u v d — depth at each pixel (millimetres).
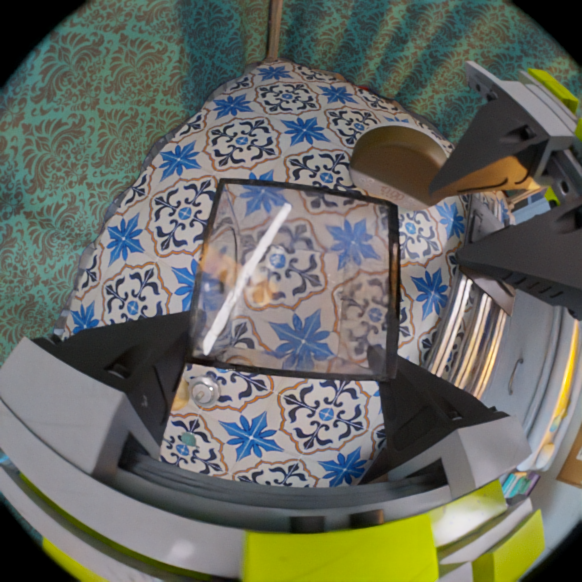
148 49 163
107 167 277
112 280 343
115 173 303
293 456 351
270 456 346
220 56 321
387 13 197
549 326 487
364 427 371
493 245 60
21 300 189
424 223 431
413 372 86
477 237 396
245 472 336
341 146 427
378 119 455
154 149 468
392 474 66
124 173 322
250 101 418
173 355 66
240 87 421
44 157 141
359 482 326
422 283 414
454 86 323
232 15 213
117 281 344
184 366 80
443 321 401
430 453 54
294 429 357
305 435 358
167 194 372
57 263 265
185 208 374
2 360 140
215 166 389
